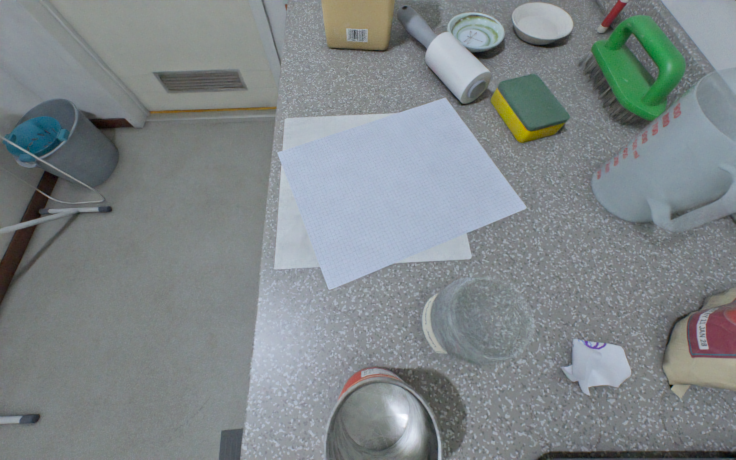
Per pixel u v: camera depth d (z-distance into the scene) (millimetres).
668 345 287
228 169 1468
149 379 1083
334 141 398
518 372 283
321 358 289
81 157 1298
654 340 294
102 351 1124
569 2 527
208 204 1386
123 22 1186
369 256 330
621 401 272
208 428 1019
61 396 1063
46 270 1259
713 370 244
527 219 350
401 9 467
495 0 532
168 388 1071
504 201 360
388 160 385
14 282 1238
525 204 358
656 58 356
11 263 1243
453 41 407
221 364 1102
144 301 1201
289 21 511
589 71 454
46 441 1007
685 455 255
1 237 1222
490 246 336
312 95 437
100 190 1423
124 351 1123
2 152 1237
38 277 1246
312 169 380
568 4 525
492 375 282
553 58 466
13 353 1124
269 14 1092
